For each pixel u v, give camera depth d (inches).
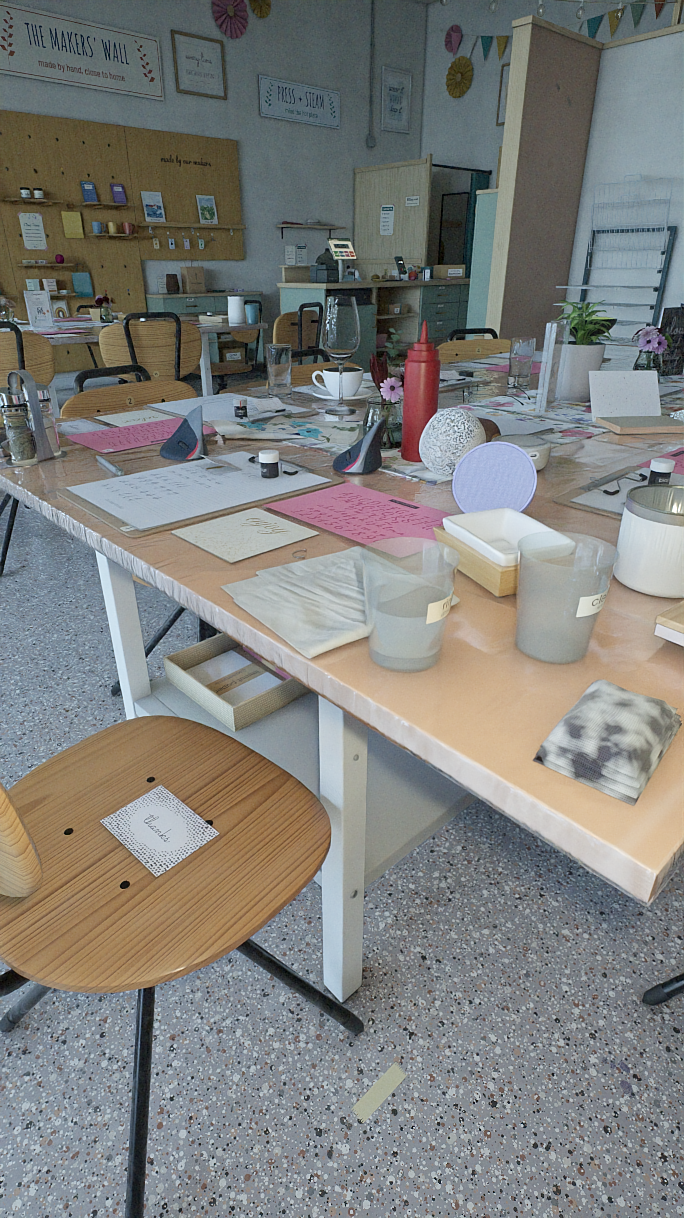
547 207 160.11
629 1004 41.17
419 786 43.64
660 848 14.23
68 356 244.16
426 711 18.64
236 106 256.34
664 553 23.92
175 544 29.91
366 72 289.16
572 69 149.39
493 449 31.35
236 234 272.03
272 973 36.54
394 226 295.61
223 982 42.57
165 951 25.97
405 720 18.28
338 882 35.97
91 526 32.03
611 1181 33.24
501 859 51.25
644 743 16.11
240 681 53.69
